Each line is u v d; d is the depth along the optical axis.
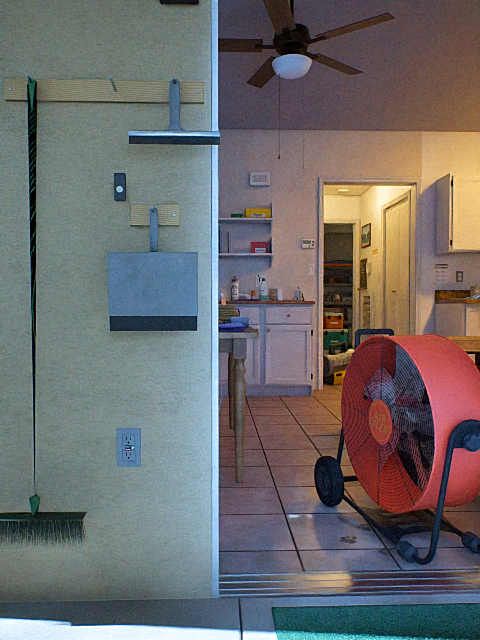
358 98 4.762
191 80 1.503
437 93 4.699
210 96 1.506
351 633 1.371
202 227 1.515
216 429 1.532
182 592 1.541
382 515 2.047
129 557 1.533
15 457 1.513
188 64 1.502
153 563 1.536
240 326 2.258
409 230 5.623
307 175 5.278
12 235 1.497
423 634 1.367
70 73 1.491
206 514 1.537
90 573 1.530
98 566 1.530
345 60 4.262
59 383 1.512
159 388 1.523
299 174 5.275
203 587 1.543
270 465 2.821
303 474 2.672
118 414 1.521
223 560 1.773
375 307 6.855
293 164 5.270
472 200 5.024
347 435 2.256
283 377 4.892
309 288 5.308
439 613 1.460
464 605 1.499
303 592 1.565
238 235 5.269
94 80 1.480
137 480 1.528
